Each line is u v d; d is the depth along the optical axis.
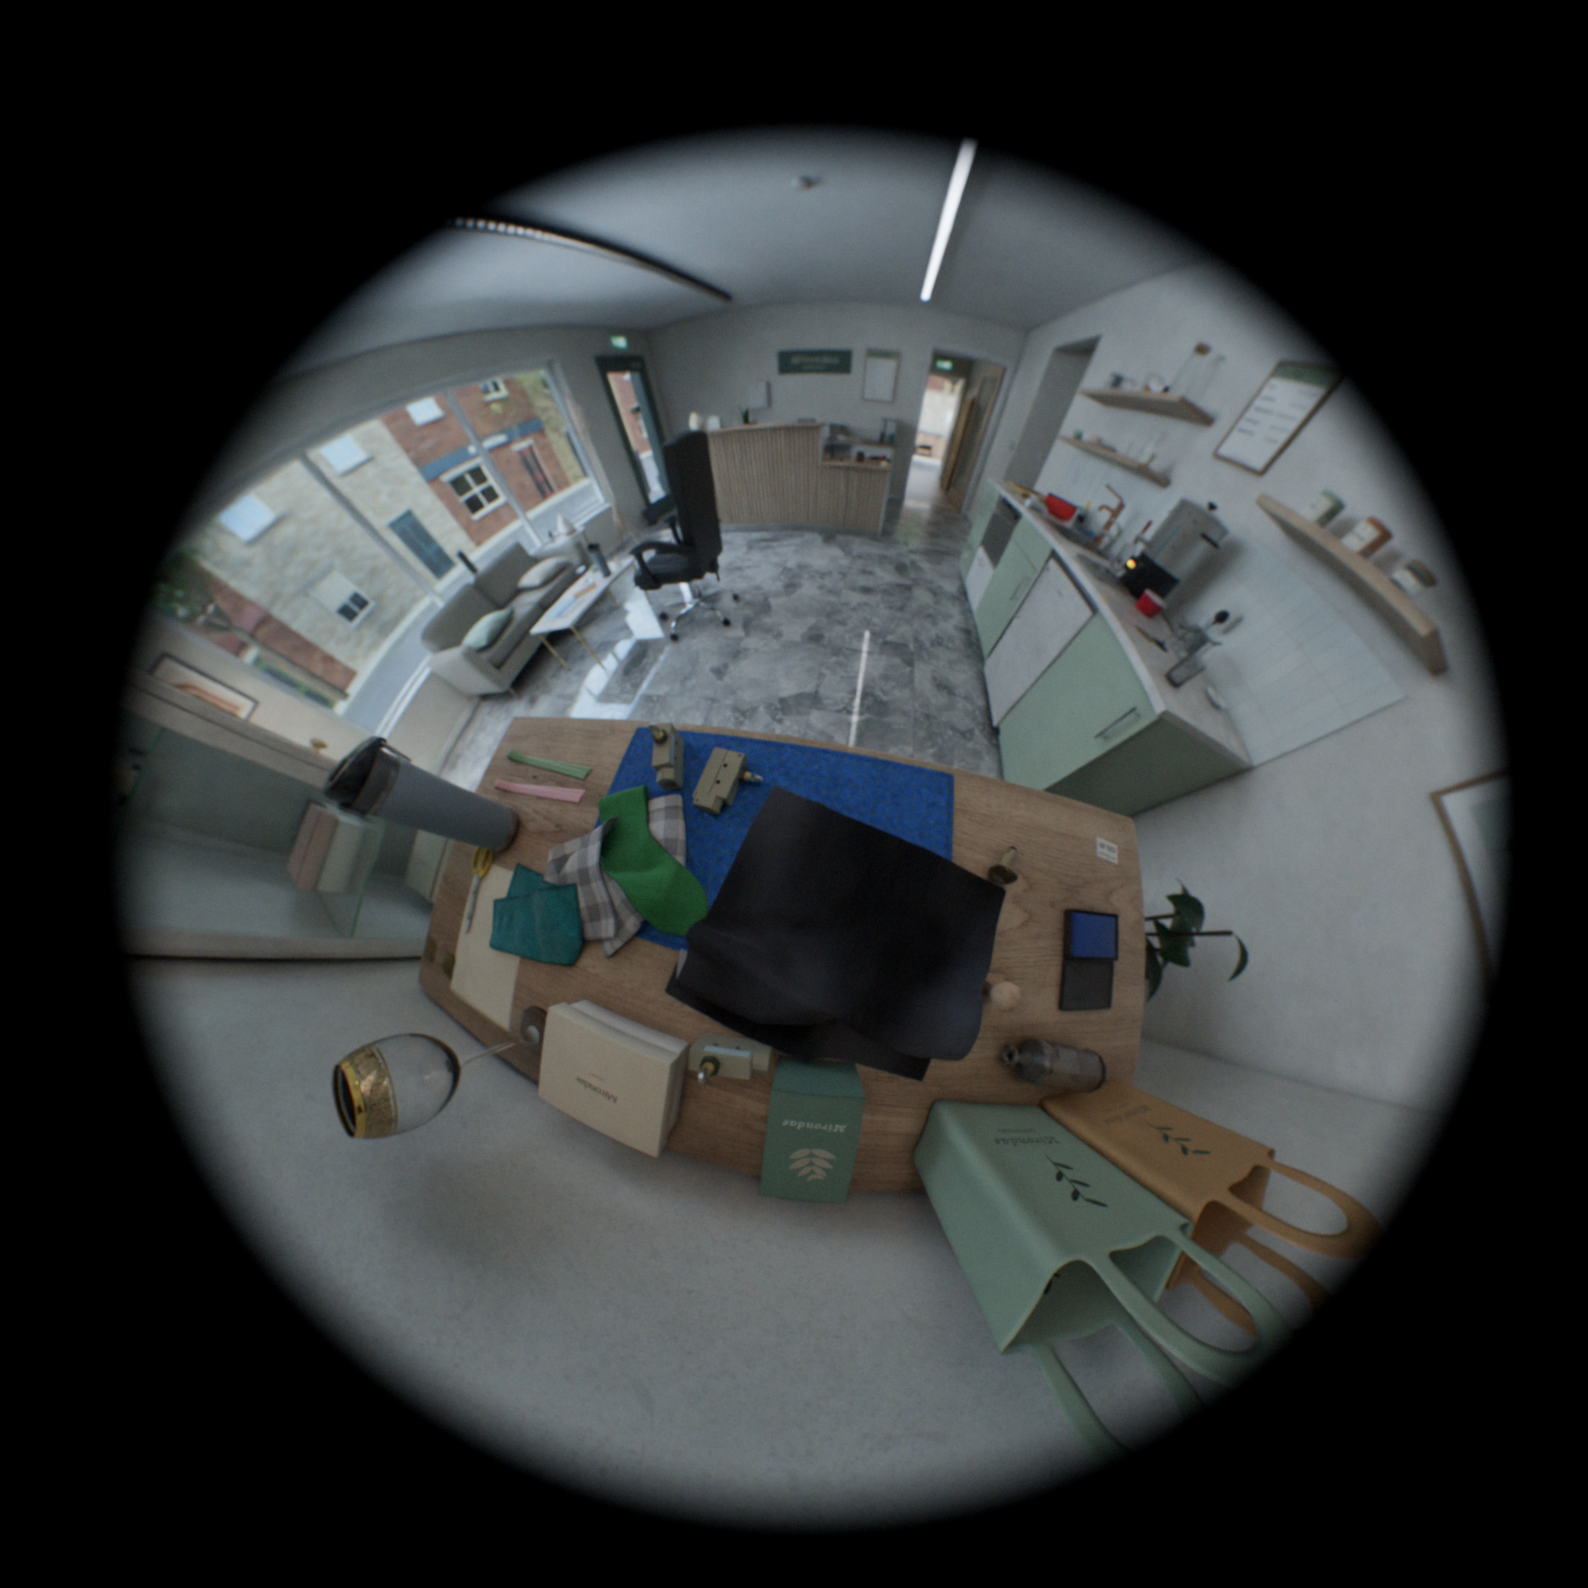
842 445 2.307
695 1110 0.243
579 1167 0.160
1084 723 0.742
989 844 0.342
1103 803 0.899
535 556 1.492
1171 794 0.682
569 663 1.699
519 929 0.293
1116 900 0.313
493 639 1.241
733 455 1.572
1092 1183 0.098
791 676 1.557
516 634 1.355
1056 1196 0.096
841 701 1.495
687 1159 0.225
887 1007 0.259
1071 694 0.802
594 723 0.409
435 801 0.210
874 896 0.318
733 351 1.197
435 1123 0.108
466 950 0.285
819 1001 0.241
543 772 0.382
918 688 1.536
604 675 1.622
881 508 1.949
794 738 0.390
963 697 1.525
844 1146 0.182
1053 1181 0.111
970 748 1.409
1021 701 1.137
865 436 2.153
